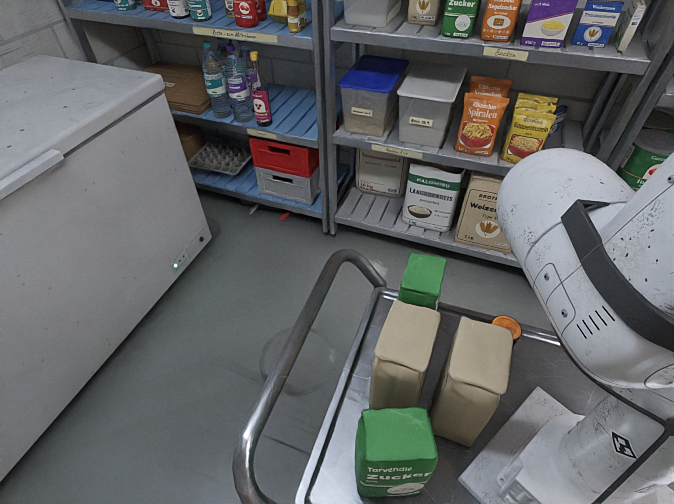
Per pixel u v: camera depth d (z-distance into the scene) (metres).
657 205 0.179
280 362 0.558
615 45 1.184
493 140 1.466
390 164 1.910
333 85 1.536
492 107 1.391
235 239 2.104
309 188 1.944
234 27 1.507
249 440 0.489
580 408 0.605
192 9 1.530
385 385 0.519
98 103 1.317
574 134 1.612
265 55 2.044
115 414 1.478
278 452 1.373
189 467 1.347
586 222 0.216
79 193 1.288
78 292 1.381
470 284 1.861
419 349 0.490
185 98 1.905
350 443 0.577
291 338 0.585
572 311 0.219
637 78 1.201
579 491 0.444
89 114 1.266
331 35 1.386
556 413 0.586
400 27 1.349
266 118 1.761
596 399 0.614
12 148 1.134
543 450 0.481
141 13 1.646
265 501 0.484
